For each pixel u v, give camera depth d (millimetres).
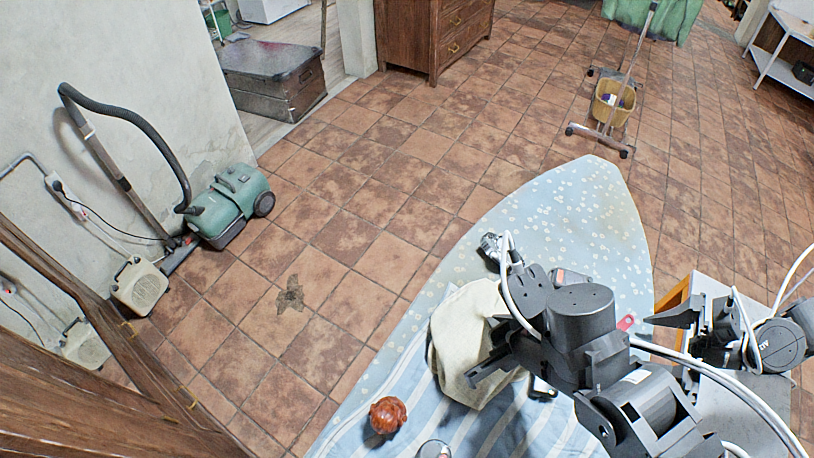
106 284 1381
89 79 983
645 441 211
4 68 707
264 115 2273
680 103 2448
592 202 667
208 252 1657
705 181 1923
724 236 1670
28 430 284
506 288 337
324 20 2408
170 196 1552
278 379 1312
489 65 2630
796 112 2589
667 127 2237
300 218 1770
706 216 1754
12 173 853
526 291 353
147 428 595
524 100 2350
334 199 1838
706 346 385
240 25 3338
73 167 1062
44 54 801
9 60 711
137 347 1133
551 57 2753
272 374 1322
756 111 2501
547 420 443
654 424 224
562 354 300
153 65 1189
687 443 207
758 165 2042
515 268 354
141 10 1029
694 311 431
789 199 1849
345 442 433
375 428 402
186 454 635
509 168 1956
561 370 307
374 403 464
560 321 291
